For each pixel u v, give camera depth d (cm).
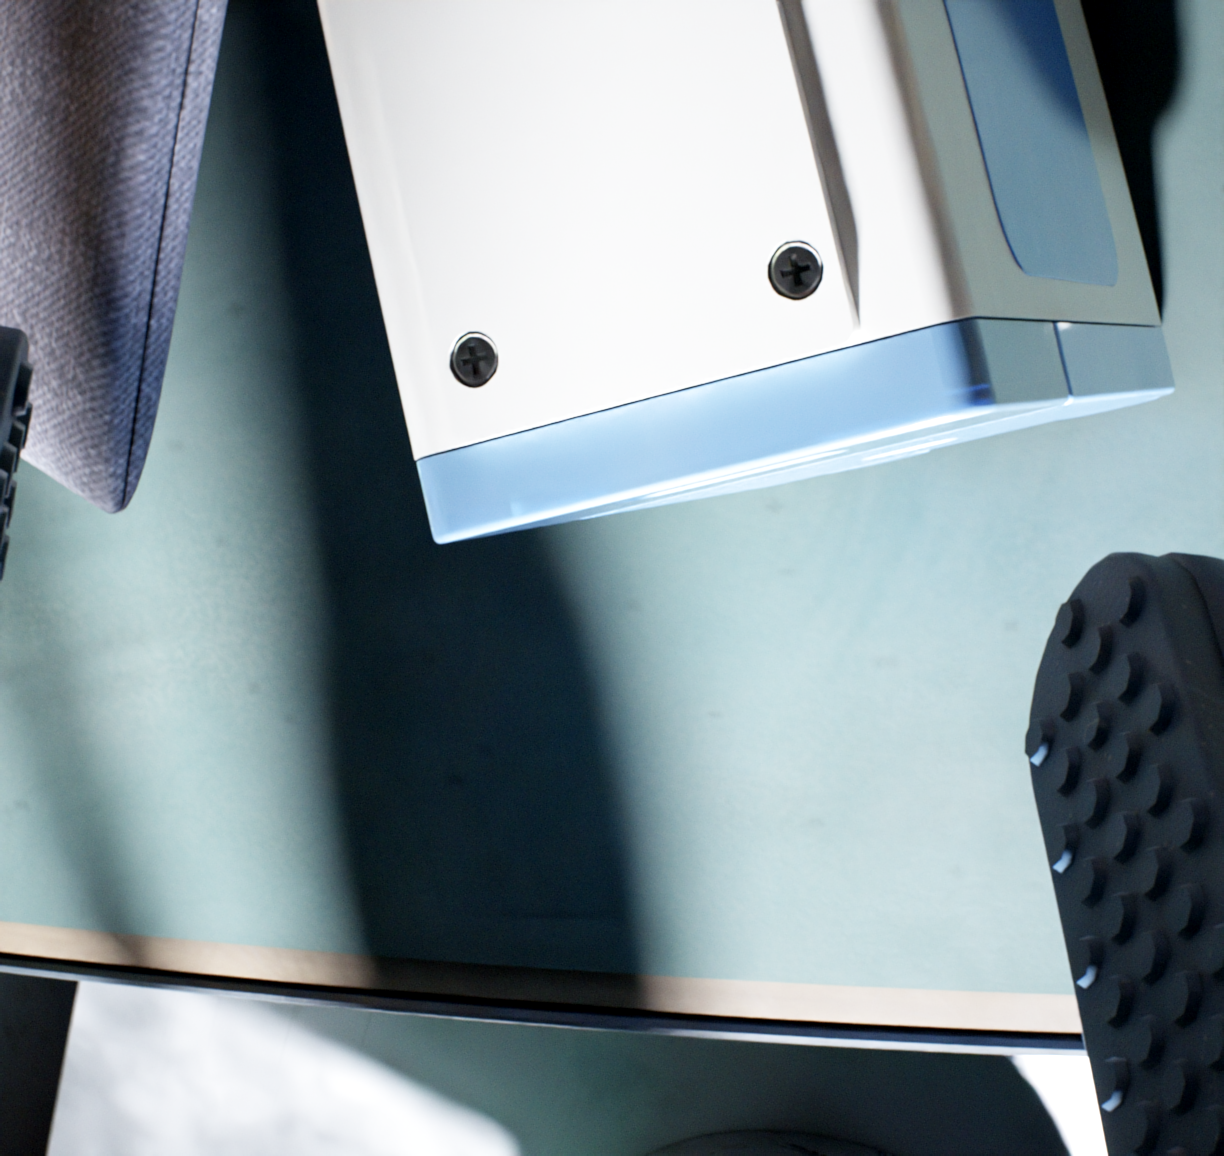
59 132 27.6
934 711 31.7
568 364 19.6
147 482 35.2
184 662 36.3
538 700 34.1
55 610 36.9
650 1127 52.2
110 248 27.5
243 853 37.4
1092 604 13.0
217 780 37.0
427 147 20.0
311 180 32.2
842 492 31.0
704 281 19.0
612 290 19.3
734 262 18.8
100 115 27.0
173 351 34.1
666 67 18.9
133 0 26.2
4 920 40.2
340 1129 55.9
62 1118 59.7
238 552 35.1
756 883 33.9
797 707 32.5
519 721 34.3
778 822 33.3
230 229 32.9
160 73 26.5
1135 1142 11.0
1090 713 12.6
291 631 35.3
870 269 18.5
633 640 33.1
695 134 18.9
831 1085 49.8
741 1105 51.0
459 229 19.9
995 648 31.0
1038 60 23.1
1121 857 11.9
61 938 40.1
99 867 38.7
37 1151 89.8
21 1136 88.8
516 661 33.9
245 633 35.6
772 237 18.7
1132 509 29.6
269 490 34.4
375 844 36.2
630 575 32.7
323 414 33.6
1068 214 22.7
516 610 33.6
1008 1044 33.5
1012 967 32.8
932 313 18.3
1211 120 27.2
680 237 19.0
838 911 33.6
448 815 35.5
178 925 38.6
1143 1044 11.1
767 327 18.8
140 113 26.7
